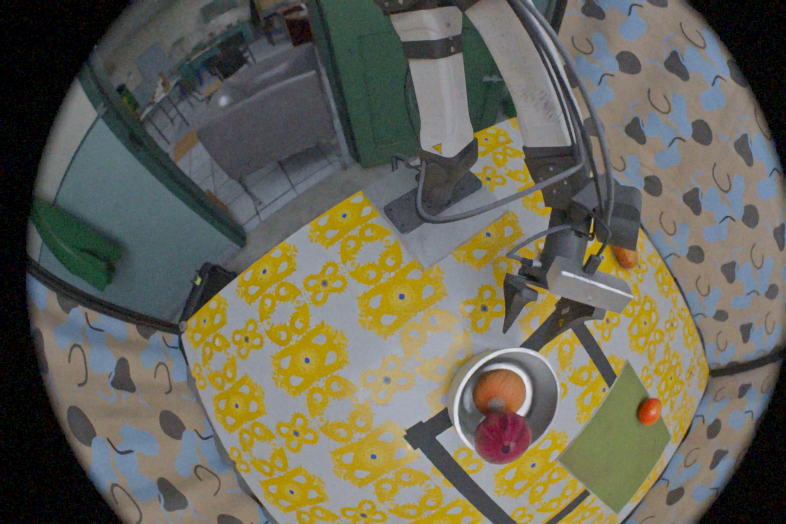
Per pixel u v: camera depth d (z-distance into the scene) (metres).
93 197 0.312
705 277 0.290
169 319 1.123
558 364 0.357
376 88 0.943
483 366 0.355
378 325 0.395
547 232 0.243
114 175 0.375
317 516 0.259
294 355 0.377
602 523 0.188
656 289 0.391
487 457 0.215
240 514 0.196
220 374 0.358
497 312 0.397
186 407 0.287
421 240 0.427
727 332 0.217
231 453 0.297
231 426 0.320
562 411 0.325
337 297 0.413
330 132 1.145
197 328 0.391
